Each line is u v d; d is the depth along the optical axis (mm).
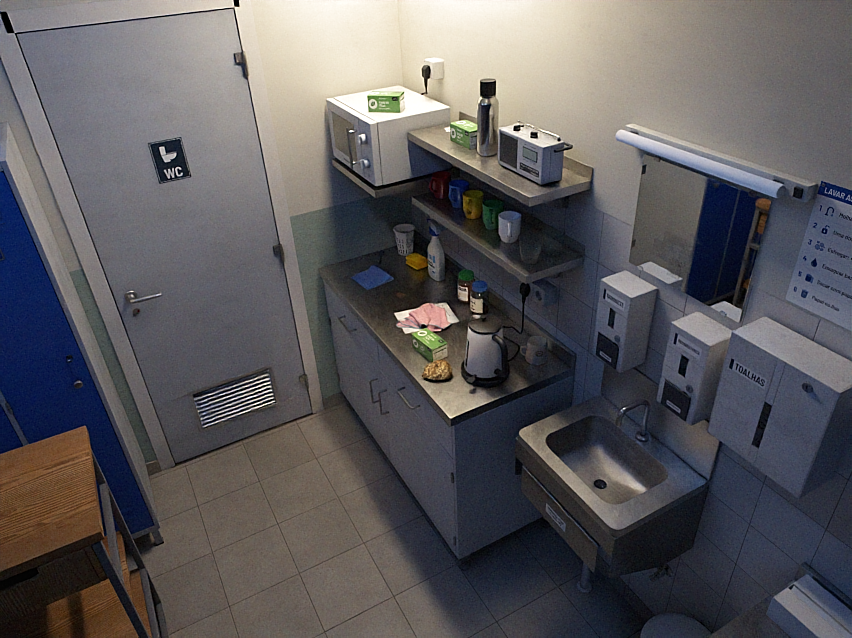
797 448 1473
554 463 2024
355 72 2817
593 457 2200
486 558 2764
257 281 3061
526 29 2067
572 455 2209
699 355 1679
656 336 1961
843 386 1350
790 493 1690
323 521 2974
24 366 2229
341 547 2849
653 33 1634
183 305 2939
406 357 2499
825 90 1303
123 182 2573
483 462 2400
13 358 2199
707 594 2117
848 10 1222
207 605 2645
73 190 2513
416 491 2865
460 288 2768
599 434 2221
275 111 2730
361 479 3179
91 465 1981
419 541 2855
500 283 2709
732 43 1451
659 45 1629
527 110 2189
